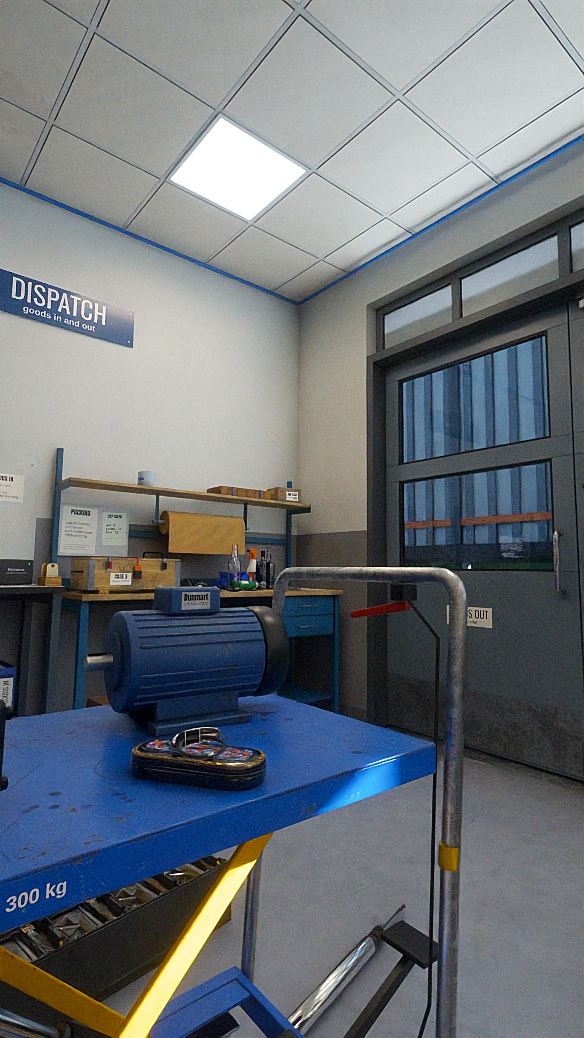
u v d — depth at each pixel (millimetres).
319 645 3977
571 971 1401
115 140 2812
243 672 892
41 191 3198
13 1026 636
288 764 691
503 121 2667
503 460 3096
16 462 3008
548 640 2822
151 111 2632
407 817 2249
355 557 3762
